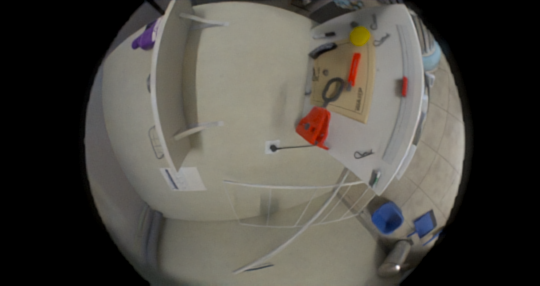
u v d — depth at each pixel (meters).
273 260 0.512
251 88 0.434
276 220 0.893
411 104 0.096
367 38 0.134
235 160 0.566
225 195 0.659
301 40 0.382
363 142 0.254
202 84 0.350
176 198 0.527
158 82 0.155
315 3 0.756
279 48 0.381
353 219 0.807
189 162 0.471
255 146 0.570
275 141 0.596
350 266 0.322
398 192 0.454
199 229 0.635
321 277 0.312
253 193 0.736
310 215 0.944
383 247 0.318
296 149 0.677
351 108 0.282
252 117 0.496
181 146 0.336
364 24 0.114
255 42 0.338
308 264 0.458
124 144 0.215
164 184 0.449
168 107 0.235
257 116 0.502
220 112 0.434
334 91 0.336
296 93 0.512
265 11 0.256
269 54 0.384
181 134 0.307
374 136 0.217
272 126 0.552
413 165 0.352
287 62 0.425
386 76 0.143
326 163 0.882
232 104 0.438
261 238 0.703
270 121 0.536
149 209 0.426
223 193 0.645
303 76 0.481
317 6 0.773
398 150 0.146
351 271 0.266
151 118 0.293
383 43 0.101
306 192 0.999
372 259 0.272
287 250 0.603
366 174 0.241
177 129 0.308
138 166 0.315
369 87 0.204
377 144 0.209
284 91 0.489
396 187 0.489
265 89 0.456
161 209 0.507
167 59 0.159
